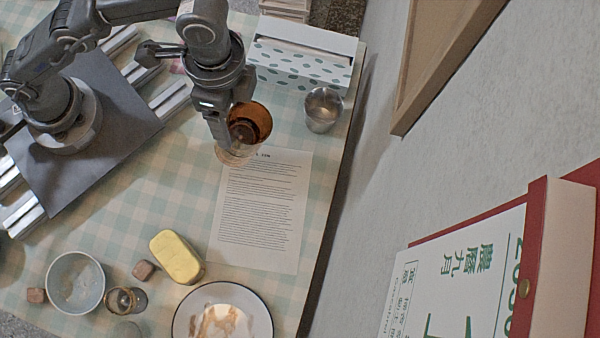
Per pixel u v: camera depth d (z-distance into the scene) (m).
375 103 0.801
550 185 0.126
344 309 0.530
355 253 0.579
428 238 0.292
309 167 0.891
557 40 0.186
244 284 0.800
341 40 0.930
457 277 0.199
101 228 0.846
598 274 0.111
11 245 0.829
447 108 0.345
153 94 0.964
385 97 0.698
